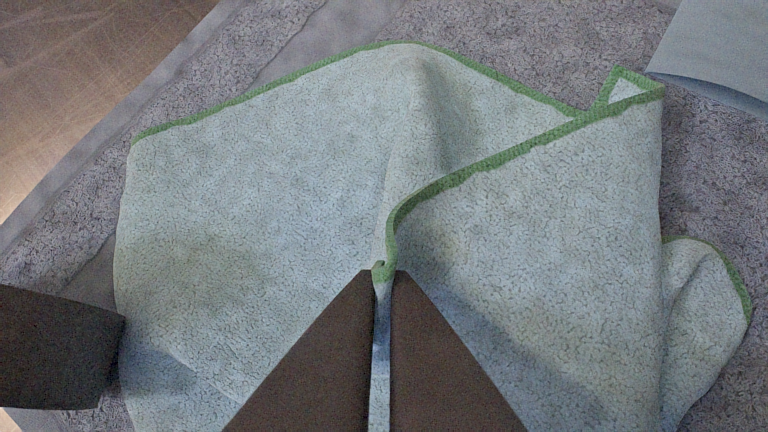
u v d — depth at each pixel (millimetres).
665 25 204
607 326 140
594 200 156
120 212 195
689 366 153
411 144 173
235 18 231
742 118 187
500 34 212
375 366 144
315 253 182
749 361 159
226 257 183
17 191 217
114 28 242
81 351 141
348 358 104
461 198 154
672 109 192
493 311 144
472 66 205
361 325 115
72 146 222
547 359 137
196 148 204
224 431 86
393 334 115
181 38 236
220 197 195
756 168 180
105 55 237
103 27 243
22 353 128
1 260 201
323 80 211
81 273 195
